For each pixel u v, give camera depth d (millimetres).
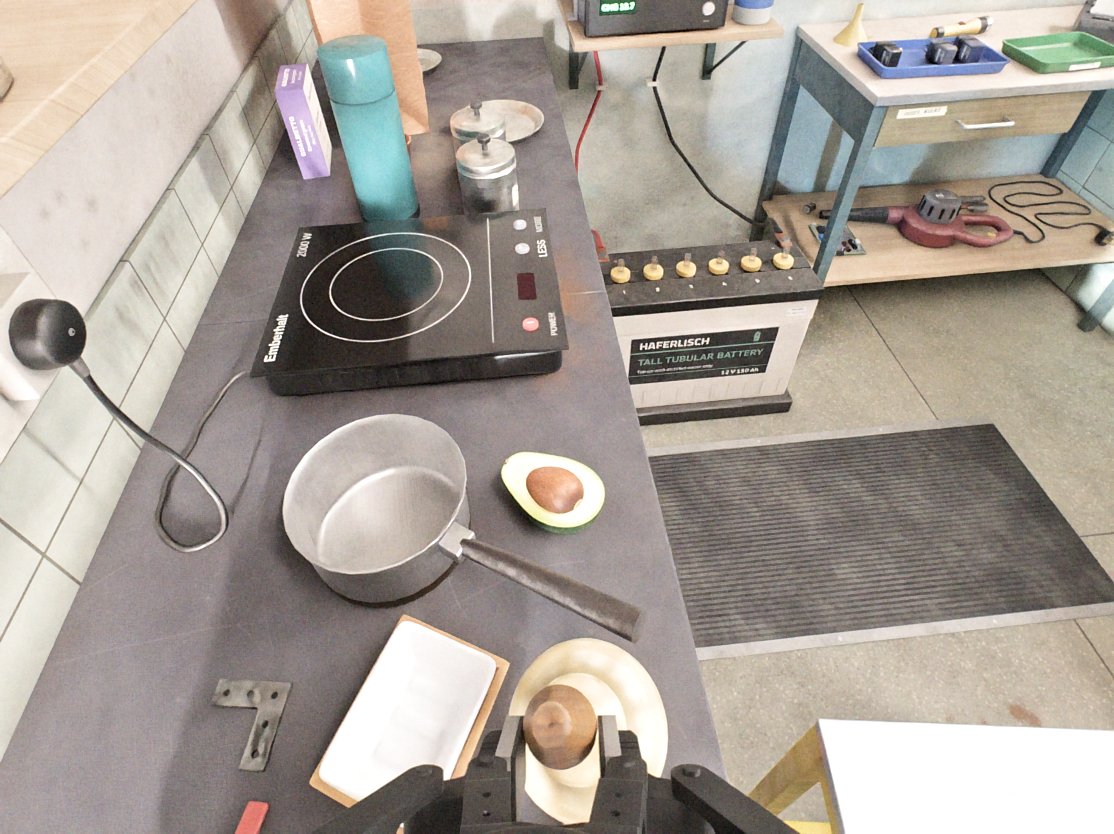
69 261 626
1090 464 1581
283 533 617
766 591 1379
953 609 1336
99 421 631
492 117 998
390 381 722
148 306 733
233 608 565
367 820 162
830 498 1537
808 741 644
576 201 1029
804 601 1360
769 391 1689
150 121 794
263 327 834
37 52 353
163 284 769
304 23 1443
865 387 1788
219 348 808
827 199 1957
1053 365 1822
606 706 286
